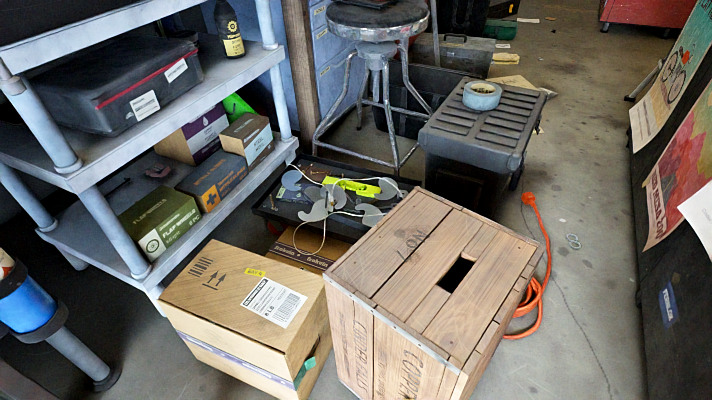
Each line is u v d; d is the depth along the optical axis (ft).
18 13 1.994
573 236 4.365
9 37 1.988
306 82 4.868
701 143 3.206
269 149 4.649
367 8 3.885
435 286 2.123
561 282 3.907
